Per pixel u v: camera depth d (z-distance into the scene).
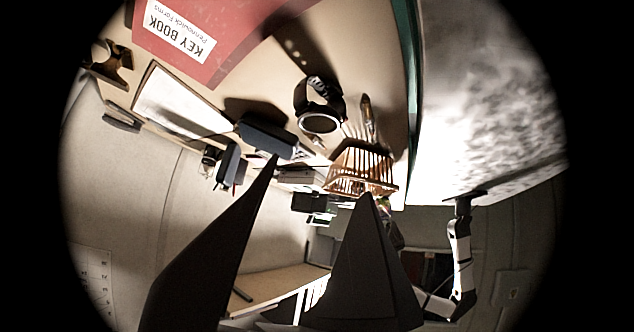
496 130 0.131
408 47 0.460
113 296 0.207
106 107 0.240
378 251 0.069
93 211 0.223
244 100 0.238
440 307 0.330
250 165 0.624
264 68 0.171
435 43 0.080
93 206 0.225
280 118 0.279
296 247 1.208
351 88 0.185
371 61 0.140
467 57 0.076
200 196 0.606
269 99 0.231
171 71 0.166
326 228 1.451
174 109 0.264
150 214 0.413
